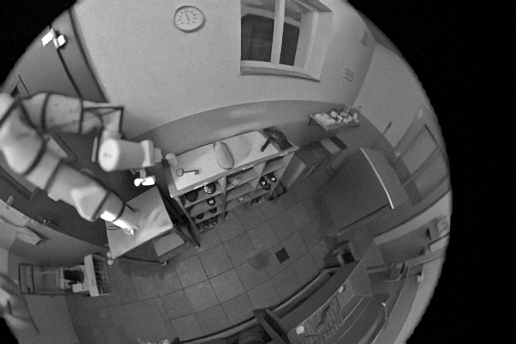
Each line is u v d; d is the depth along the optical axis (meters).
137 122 0.547
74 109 0.187
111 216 0.483
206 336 0.986
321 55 0.411
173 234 1.206
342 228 1.058
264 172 0.969
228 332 0.919
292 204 1.601
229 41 0.339
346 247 1.057
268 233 1.465
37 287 0.578
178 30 0.244
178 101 0.552
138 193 0.889
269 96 0.690
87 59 0.174
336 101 0.847
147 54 0.296
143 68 0.343
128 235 0.658
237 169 0.755
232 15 0.211
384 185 0.494
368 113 0.775
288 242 1.394
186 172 0.756
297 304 0.947
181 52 0.342
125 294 1.198
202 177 0.742
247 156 0.796
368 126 0.877
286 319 0.680
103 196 0.350
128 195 0.854
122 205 0.531
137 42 0.230
